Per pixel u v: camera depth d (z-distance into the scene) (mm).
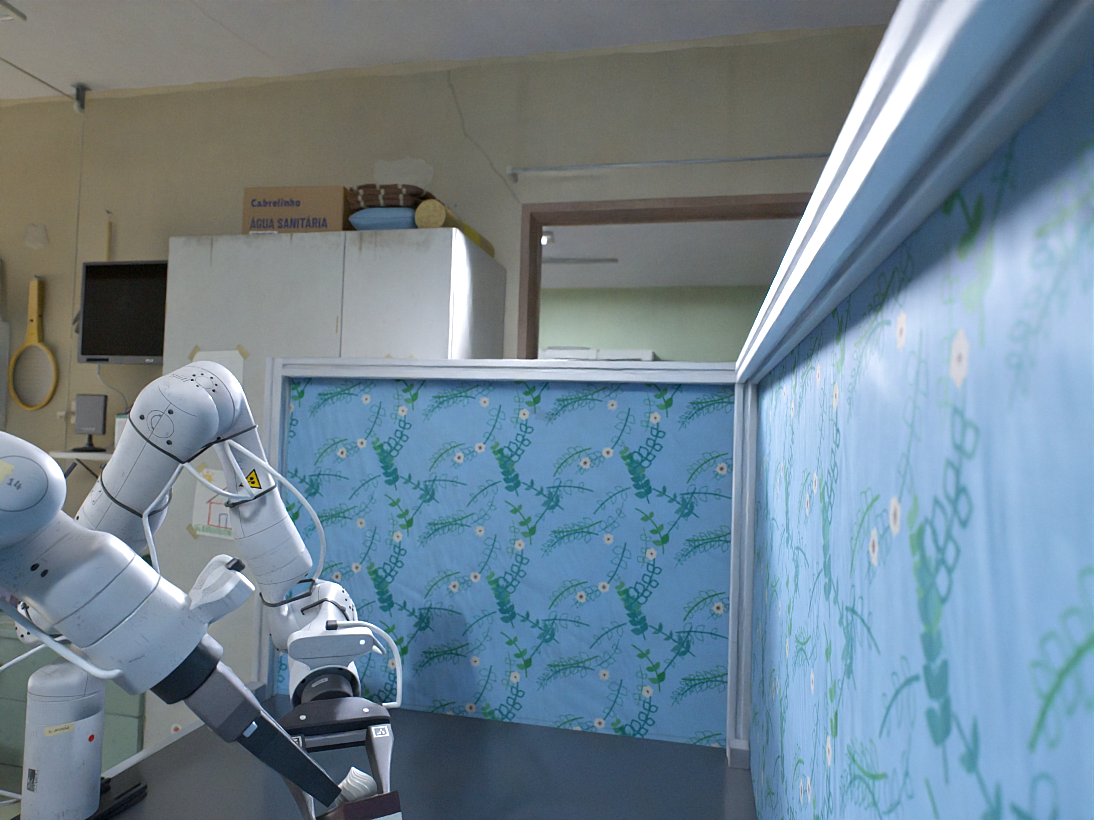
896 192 315
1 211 2571
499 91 2170
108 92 2476
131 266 2257
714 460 1371
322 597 914
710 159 1950
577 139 2109
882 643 385
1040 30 185
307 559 912
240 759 1236
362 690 1503
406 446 1504
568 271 5024
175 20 2020
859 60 1943
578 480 1424
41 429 2495
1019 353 227
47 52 2225
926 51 199
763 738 1038
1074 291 194
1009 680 228
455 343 1732
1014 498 228
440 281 1707
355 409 1532
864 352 446
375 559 1509
